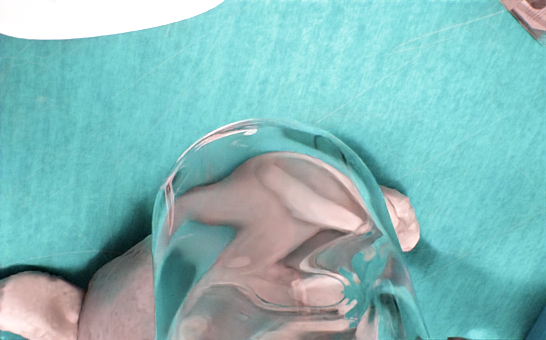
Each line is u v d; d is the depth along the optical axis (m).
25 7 0.401
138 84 0.490
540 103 0.594
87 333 0.537
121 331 0.517
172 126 0.516
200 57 0.490
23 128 0.486
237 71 0.504
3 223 0.525
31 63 0.461
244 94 0.516
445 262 0.676
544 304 0.757
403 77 0.543
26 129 0.487
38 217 0.530
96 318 0.531
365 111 0.552
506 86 0.574
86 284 0.579
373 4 0.501
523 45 0.555
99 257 0.566
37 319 0.541
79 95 0.483
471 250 0.676
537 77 0.577
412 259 0.662
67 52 0.464
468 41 0.540
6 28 0.402
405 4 0.508
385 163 0.587
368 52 0.523
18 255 0.545
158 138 0.518
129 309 0.517
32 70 0.464
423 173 0.604
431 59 0.540
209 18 0.476
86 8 0.417
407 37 0.524
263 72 0.510
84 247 0.557
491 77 0.565
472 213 0.648
